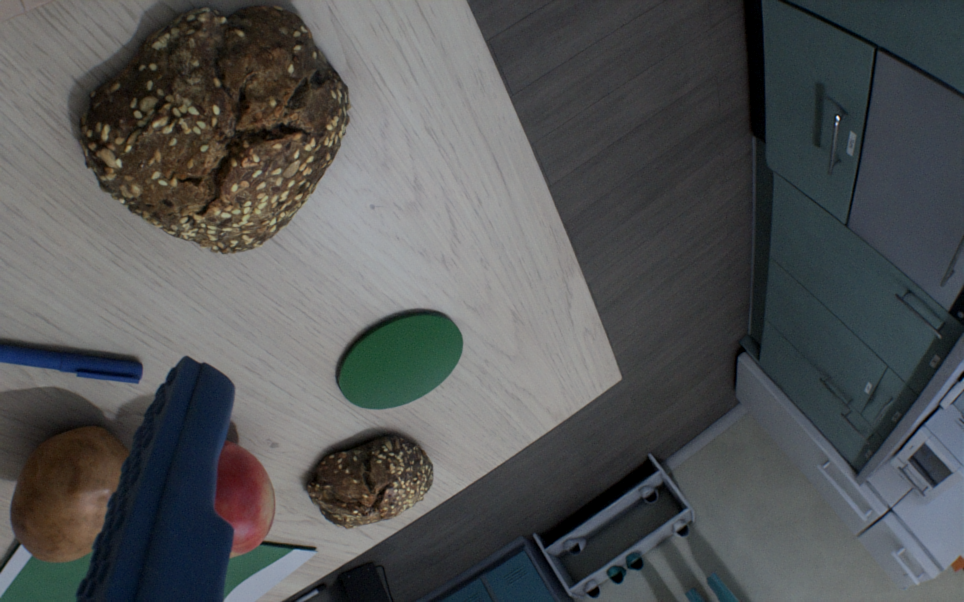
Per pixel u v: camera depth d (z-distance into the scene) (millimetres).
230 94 216
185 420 81
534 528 3146
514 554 3060
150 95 209
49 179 225
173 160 218
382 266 357
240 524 335
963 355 1167
